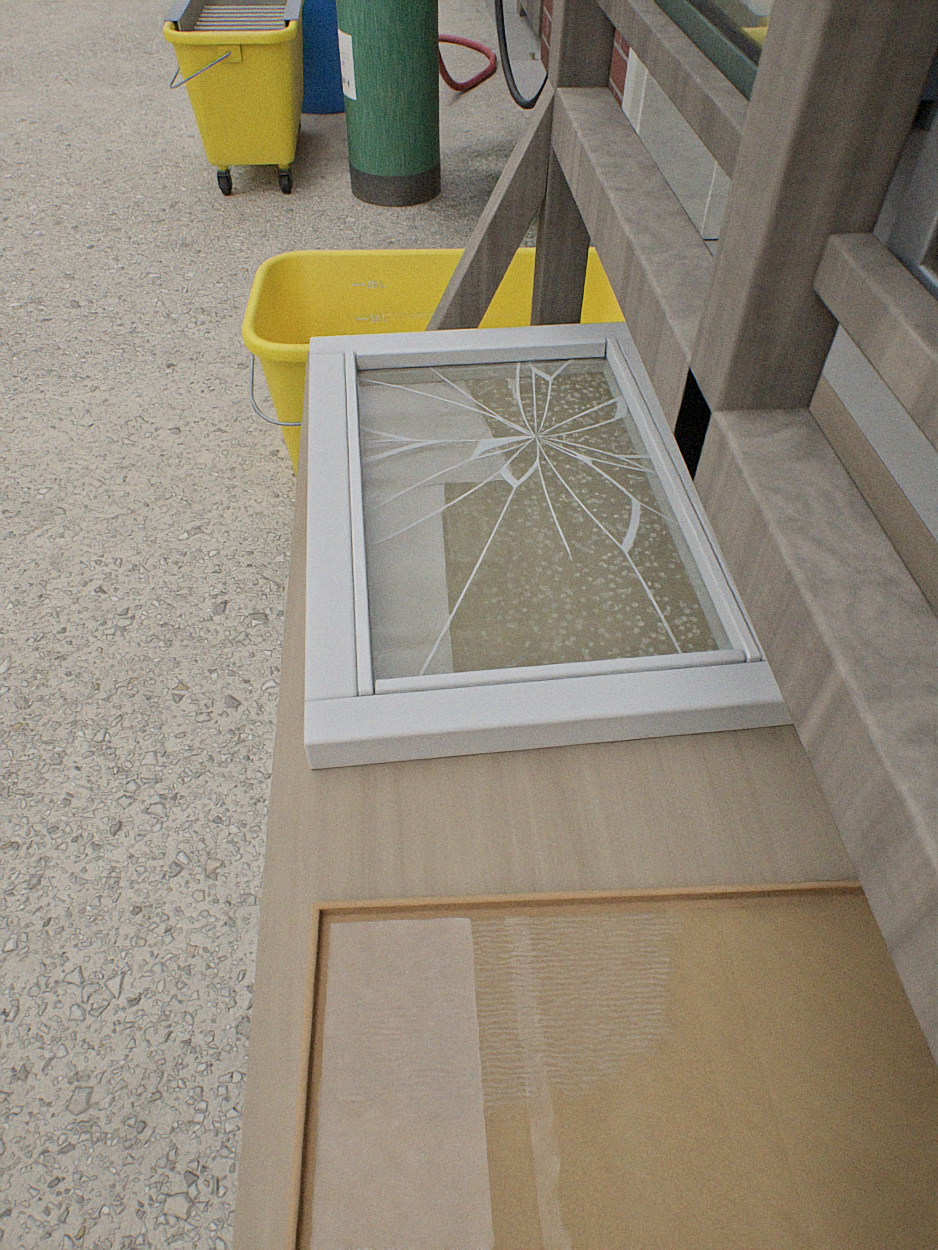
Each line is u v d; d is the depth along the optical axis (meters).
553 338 0.795
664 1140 0.376
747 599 0.348
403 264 1.143
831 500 0.331
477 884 0.461
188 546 1.103
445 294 0.832
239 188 1.900
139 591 1.047
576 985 0.421
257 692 0.943
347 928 0.439
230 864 0.804
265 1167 0.371
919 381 0.267
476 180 1.947
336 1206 0.359
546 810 0.492
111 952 0.747
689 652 0.574
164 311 1.519
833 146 0.294
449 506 0.675
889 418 1.319
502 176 0.758
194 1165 0.640
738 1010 0.414
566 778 0.506
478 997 0.417
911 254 0.300
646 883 0.462
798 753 0.520
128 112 2.232
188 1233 0.612
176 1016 0.712
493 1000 0.416
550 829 0.483
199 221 1.779
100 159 2.007
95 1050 0.693
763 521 0.328
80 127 2.152
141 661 0.971
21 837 0.821
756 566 0.337
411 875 0.464
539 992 0.419
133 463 1.220
